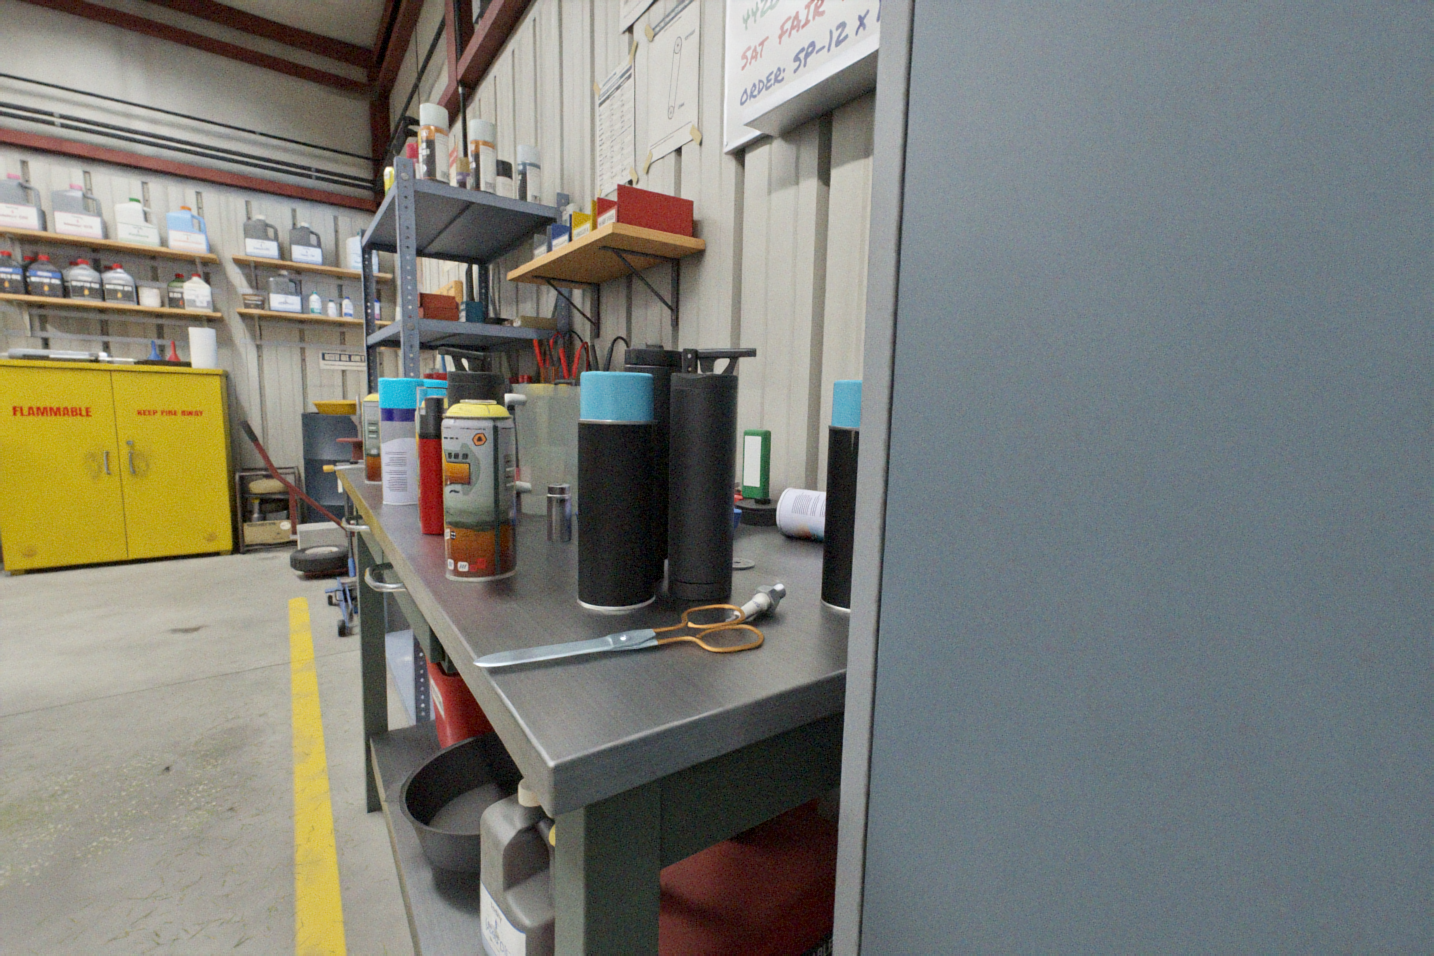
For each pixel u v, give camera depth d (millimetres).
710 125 1225
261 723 1968
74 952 1189
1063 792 257
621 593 531
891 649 327
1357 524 183
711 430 546
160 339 3901
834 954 374
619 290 1584
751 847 776
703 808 417
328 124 4261
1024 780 270
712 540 559
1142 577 229
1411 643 176
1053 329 251
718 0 1184
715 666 427
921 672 312
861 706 347
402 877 1120
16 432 3315
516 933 867
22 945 1200
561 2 1817
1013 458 267
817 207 1000
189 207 3809
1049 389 253
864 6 880
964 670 292
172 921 1256
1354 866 188
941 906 309
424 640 795
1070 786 254
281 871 1380
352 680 2264
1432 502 172
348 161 4347
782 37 1022
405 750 1482
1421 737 176
